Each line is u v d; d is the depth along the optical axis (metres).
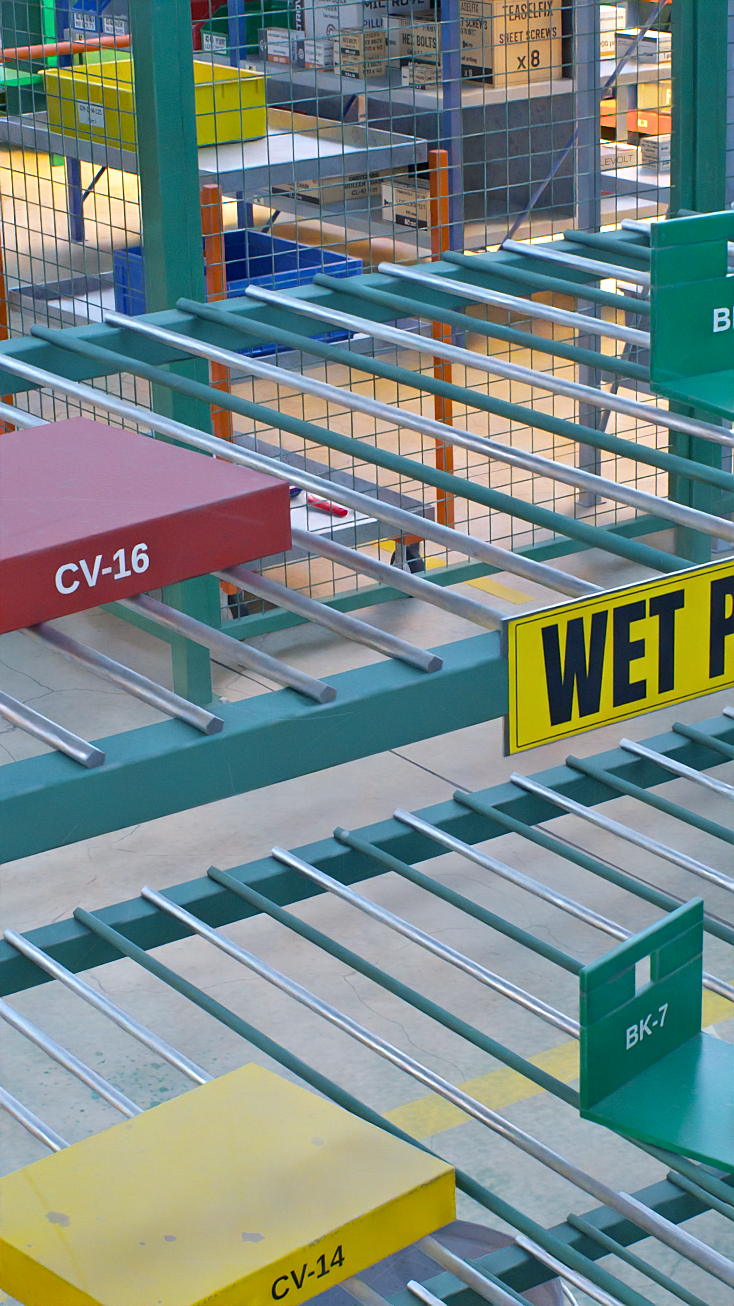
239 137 5.102
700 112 4.977
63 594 0.986
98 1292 1.129
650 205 7.224
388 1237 1.195
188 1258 1.152
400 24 7.167
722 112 5.021
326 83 7.147
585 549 5.117
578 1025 1.395
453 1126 3.333
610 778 1.702
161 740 0.889
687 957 1.346
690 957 1.349
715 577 1.003
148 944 1.556
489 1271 1.800
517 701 0.963
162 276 4.419
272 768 0.909
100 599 0.997
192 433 1.222
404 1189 1.198
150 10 4.266
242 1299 1.139
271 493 1.040
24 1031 1.413
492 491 1.121
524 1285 1.815
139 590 1.009
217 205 4.625
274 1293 1.151
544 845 1.618
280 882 1.599
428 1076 1.352
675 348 1.254
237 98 5.072
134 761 0.876
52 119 5.254
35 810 0.858
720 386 1.246
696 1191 1.877
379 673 0.941
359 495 1.121
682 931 1.337
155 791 0.883
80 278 5.470
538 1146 1.285
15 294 5.350
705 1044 1.361
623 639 0.985
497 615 0.979
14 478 1.059
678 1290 1.764
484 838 1.684
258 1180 1.209
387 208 7.101
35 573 0.975
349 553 1.052
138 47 4.321
